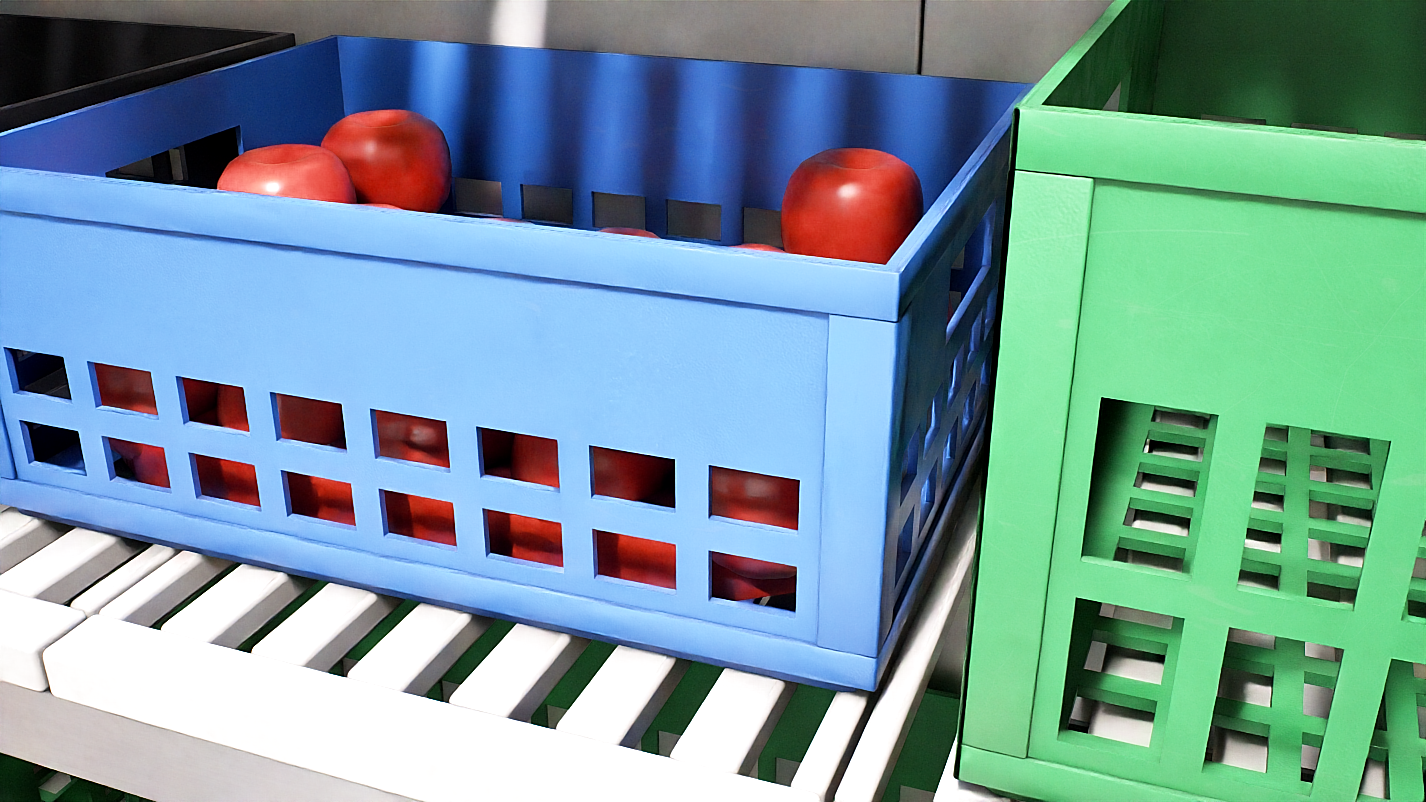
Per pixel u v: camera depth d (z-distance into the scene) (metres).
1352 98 0.664
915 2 0.766
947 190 0.504
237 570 0.571
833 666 0.485
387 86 0.796
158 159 0.875
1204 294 0.357
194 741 0.509
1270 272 0.349
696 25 0.815
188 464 0.557
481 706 0.490
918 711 0.888
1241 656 0.492
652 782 0.452
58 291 0.546
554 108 0.766
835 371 0.441
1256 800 0.407
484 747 0.468
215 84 0.704
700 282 0.445
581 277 0.459
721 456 0.470
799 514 0.469
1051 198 0.360
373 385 0.509
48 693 0.530
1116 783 0.420
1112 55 0.496
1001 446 0.392
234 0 0.920
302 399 0.569
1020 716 0.423
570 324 0.470
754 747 0.477
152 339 0.538
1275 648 0.497
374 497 0.530
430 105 0.791
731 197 0.751
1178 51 0.686
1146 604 0.396
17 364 0.608
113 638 0.525
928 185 0.711
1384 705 0.468
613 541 0.529
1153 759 0.416
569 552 0.508
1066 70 0.400
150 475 0.604
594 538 0.504
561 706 0.990
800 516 0.469
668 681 0.513
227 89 0.713
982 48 0.763
